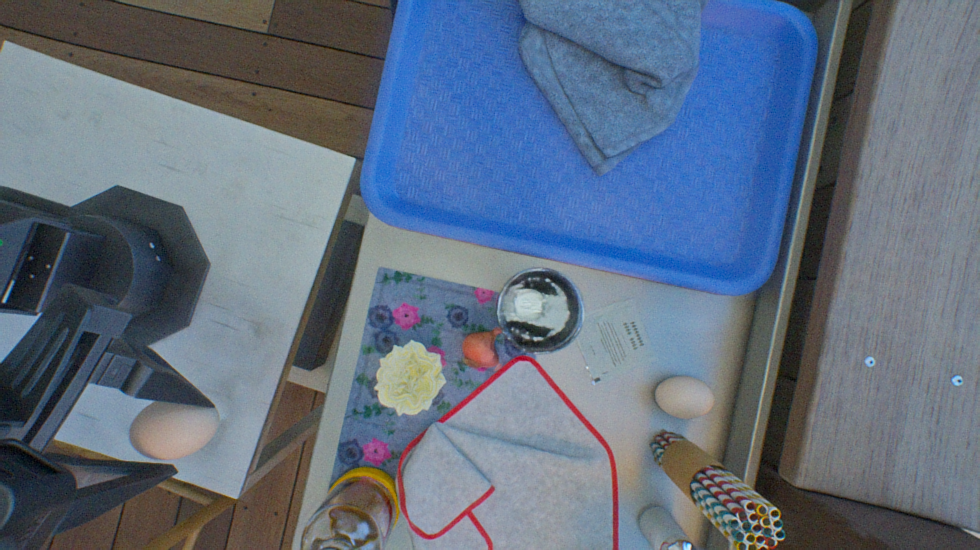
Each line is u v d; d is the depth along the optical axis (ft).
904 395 1.640
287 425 4.884
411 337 1.963
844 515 1.474
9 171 2.374
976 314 1.649
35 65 2.389
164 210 2.339
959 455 1.634
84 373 0.999
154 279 2.222
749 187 1.926
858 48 1.919
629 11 1.786
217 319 2.353
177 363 2.346
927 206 1.660
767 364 1.808
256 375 2.345
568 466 1.902
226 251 2.363
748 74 1.940
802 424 1.662
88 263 2.044
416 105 1.935
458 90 1.937
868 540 1.360
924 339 1.646
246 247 2.364
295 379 4.183
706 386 1.859
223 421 2.338
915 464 1.633
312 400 4.892
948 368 1.643
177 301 2.326
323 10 5.013
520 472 1.922
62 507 0.766
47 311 1.029
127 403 2.340
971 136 1.667
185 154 2.377
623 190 1.926
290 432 3.028
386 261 1.980
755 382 1.850
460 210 1.922
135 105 2.384
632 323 1.964
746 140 1.932
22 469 0.764
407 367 1.848
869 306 1.649
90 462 1.155
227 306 2.355
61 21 5.007
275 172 2.375
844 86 1.952
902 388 1.641
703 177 1.927
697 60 1.825
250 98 4.986
